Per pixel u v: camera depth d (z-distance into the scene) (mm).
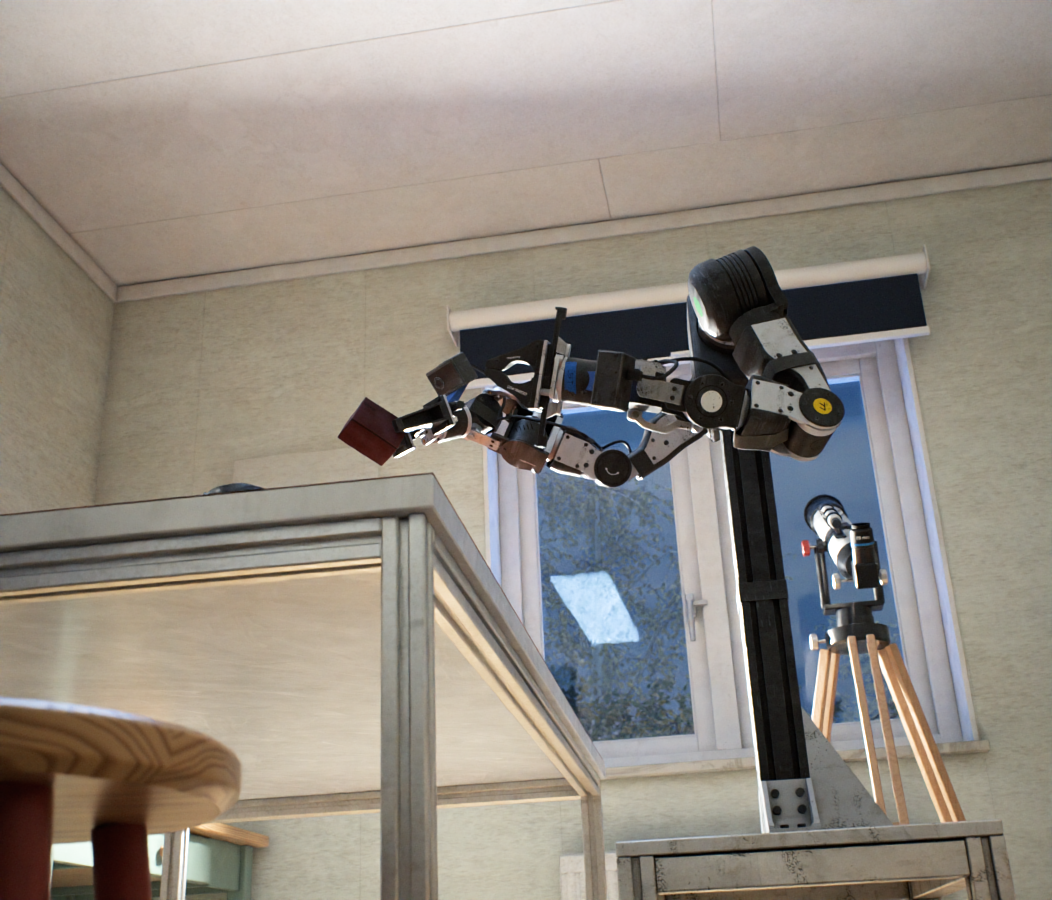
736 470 1700
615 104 3323
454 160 3515
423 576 982
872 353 3690
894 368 3654
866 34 3118
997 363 3447
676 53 3151
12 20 2945
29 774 540
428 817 916
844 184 3705
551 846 3171
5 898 530
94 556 1030
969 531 3288
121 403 3887
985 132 3505
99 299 3936
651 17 3030
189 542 1022
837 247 3664
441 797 2328
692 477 3636
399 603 983
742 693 3411
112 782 568
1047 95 3369
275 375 3829
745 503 1671
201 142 3392
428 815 917
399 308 3843
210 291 3987
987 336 3481
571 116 3360
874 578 2332
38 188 3548
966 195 3655
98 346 3897
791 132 3466
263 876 3267
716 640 3446
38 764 534
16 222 3499
